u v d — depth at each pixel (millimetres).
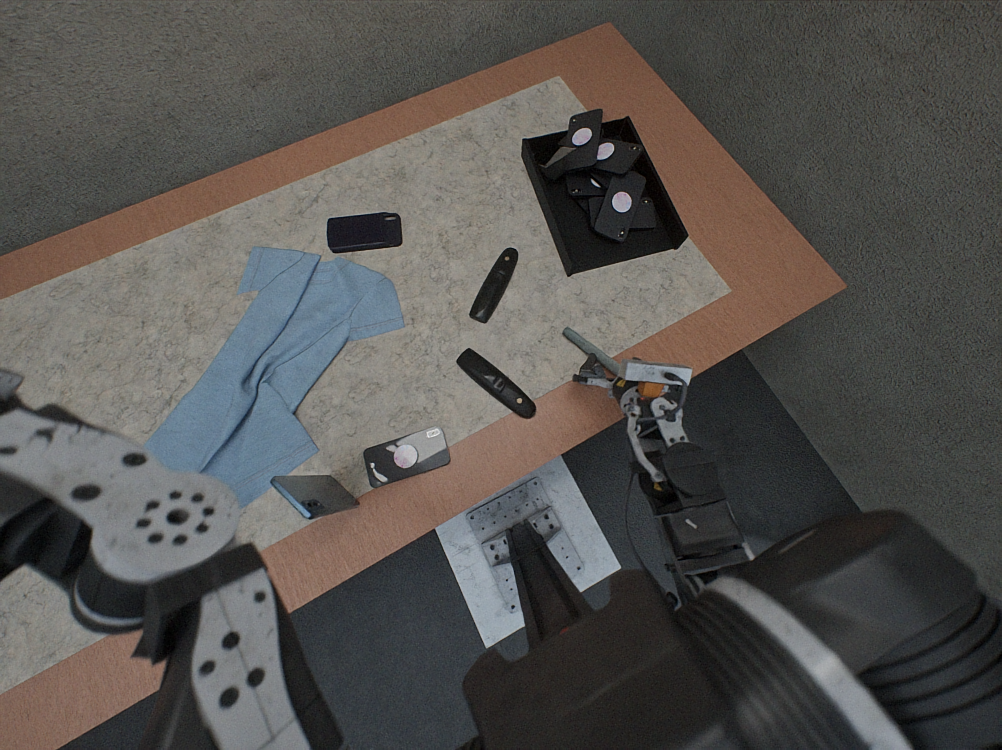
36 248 710
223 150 845
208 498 207
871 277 968
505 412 635
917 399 1000
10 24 557
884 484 1196
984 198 733
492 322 682
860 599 158
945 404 947
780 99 971
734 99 1075
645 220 730
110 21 600
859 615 156
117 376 641
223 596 186
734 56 1023
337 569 566
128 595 180
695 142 814
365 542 577
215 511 205
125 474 189
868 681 155
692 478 398
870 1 751
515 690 191
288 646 193
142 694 517
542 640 274
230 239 721
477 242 729
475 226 739
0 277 692
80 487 174
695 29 1085
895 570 157
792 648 153
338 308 666
